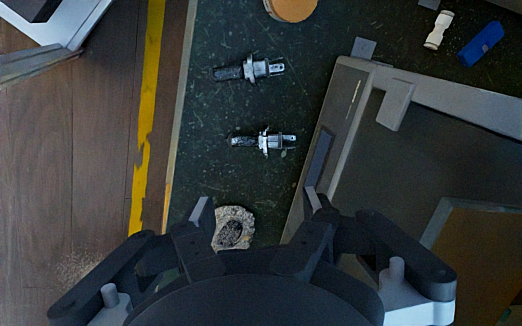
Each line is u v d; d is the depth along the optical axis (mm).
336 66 388
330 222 144
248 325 56
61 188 1170
